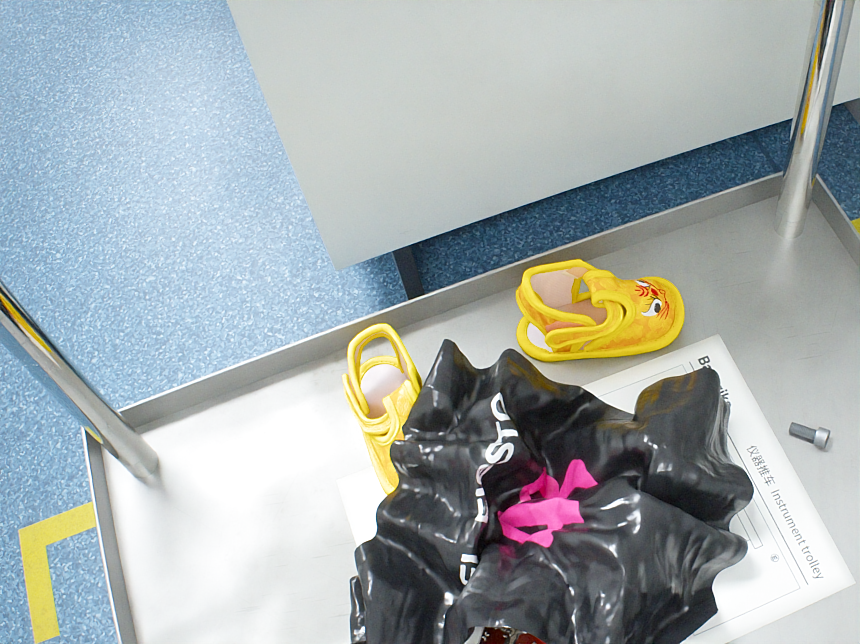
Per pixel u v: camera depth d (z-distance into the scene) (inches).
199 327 34.65
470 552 23.47
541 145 30.66
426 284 35.49
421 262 35.98
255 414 27.47
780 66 32.09
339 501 26.15
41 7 44.55
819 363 28.25
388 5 23.85
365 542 24.04
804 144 26.75
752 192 30.63
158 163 38.74
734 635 24.33
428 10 24.52
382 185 29.15
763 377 28.02
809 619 24.52
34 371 21.03
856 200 37.40
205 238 36.69
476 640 24.28
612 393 27.77
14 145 39.62
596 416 27.24
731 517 25.16
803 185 28.24
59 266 36.16
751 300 29.33
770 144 38.82
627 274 29.81
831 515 25.93
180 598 24.71
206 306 35.10
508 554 23.86
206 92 40.77
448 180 30.21
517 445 24.37
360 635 23.48
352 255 31.17
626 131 31.75
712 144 38.81
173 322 34.77
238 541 25.54
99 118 40.23
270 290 35.43
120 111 40.39
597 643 21.54
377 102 26.39
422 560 24.46
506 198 32.07
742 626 24.45
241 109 40.17
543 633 21.22
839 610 24.63
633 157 33.01
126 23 43.47
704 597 24.42
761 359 28.32
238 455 26.82
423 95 26.90
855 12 31.23
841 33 23.24
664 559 23.20
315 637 24.27
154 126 39.83
